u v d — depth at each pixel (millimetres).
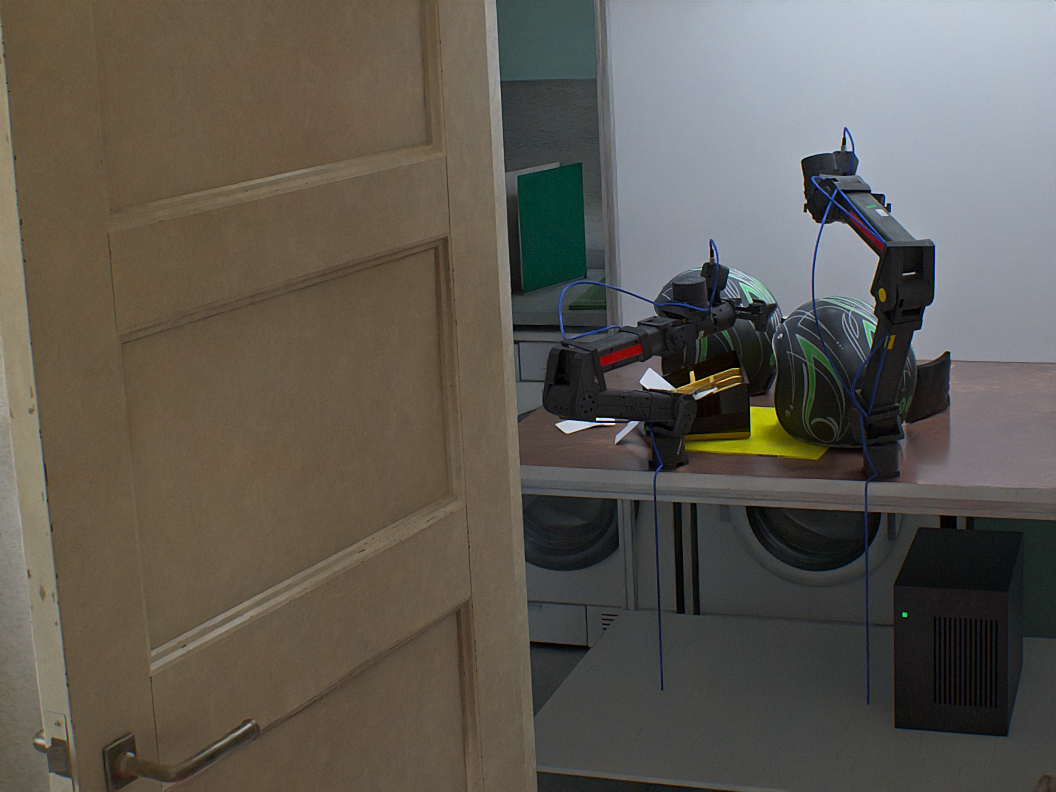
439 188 2208
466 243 2268
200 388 1848
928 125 3995
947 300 4050
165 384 1800
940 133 3990
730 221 4175
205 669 1849
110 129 1715
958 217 4010
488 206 2311
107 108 1710
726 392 3472
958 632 3566
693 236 4209
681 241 4220
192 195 1821
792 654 4055
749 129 4123
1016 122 3934
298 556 2007
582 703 3844
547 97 5131
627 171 4231
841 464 3311
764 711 3759
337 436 2064
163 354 1796
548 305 4656
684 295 3330
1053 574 4294
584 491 3385
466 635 2318
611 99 4201
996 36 3915
